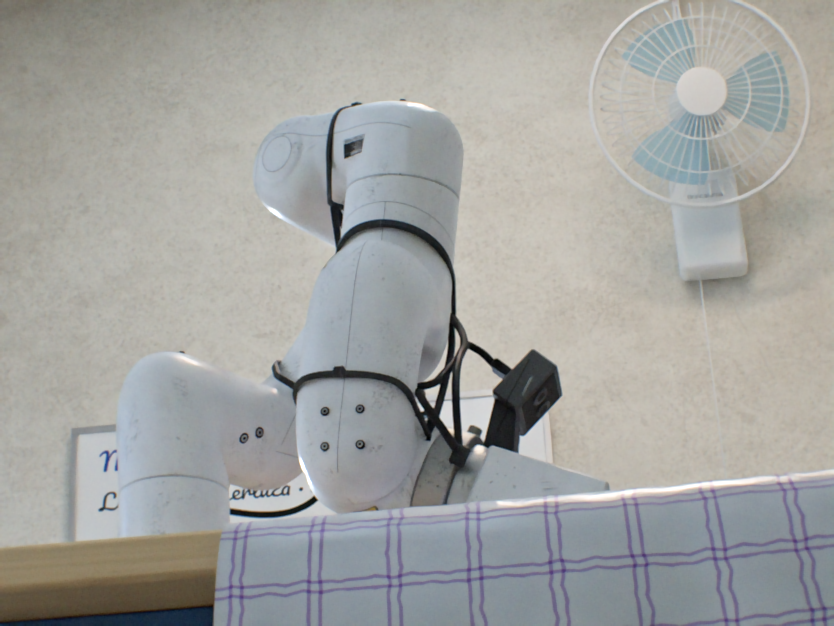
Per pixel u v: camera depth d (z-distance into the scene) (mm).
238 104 3878
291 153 1315
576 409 3489
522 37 3870
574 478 1152
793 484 860
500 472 1162
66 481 3544
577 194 3691
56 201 3825
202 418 1329
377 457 1144
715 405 3460
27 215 3819
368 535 868
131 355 3648
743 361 3492
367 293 1175
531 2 3906
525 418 1223
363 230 1245
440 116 1280
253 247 3723
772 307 3534
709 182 3603
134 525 1294
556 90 3803
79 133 3893
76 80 3954
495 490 1157
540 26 3877
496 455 1169
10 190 3851
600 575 834
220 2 4000
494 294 3615
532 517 863
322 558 862
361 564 856
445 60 3867
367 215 1248
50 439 3588
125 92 3925
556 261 3631
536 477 1157
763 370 3480
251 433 1374
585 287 3599
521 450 3448
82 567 893
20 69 3985
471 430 1221
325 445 1145
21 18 4046
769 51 3786
